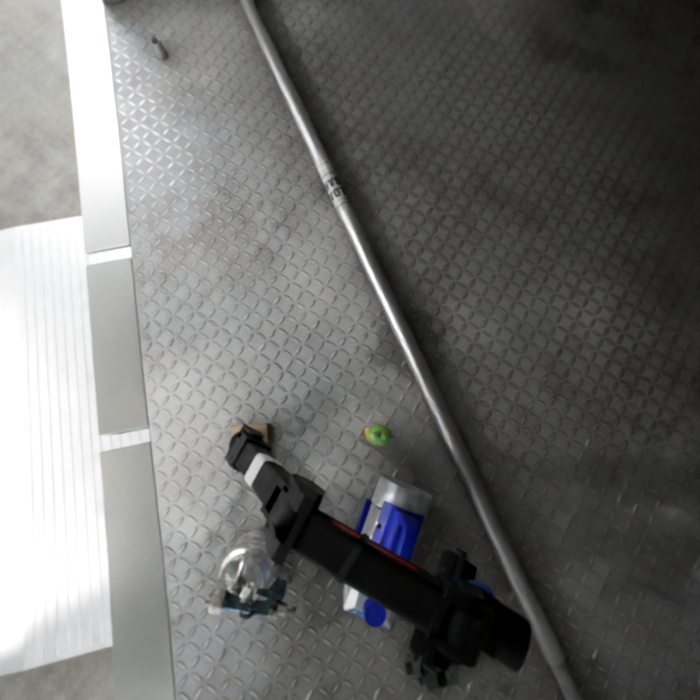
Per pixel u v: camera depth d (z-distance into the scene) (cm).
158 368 93.5
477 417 92.4
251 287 98.4
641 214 105.2
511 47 116.6
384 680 80.3
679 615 84.2
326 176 101.0
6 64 230.0
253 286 98.4
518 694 80.3
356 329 96.5
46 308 191.0
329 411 92.1
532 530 87.2
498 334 97.0
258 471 64.5
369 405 92.6
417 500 75.8
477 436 91.5
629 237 103.6
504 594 84.2
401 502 75.5
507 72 114.6
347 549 46.3
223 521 86.3
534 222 104.0
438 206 104.4
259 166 106.0
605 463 90.7
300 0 118.9
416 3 119.5
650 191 106.8
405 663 79.1
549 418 92.7
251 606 60.8
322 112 110.2
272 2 118.5
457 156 108.0
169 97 110.3
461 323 97.4
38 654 159.5
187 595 83.0
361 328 96.6
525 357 95.9
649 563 86.2
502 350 96.1
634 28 118.8
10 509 171.7
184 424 90.7
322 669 80.5
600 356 96.3
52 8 239.5
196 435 90.2
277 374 93.7
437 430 91.6
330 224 102.6
